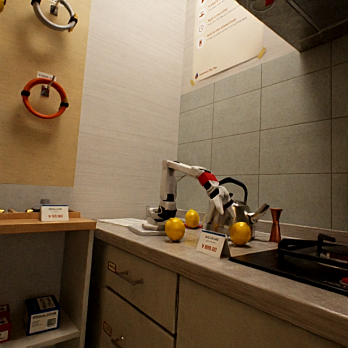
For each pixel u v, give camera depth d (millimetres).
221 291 516
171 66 1638
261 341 458
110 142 1357
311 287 458
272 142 1130
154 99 1545
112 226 1064
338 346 369
